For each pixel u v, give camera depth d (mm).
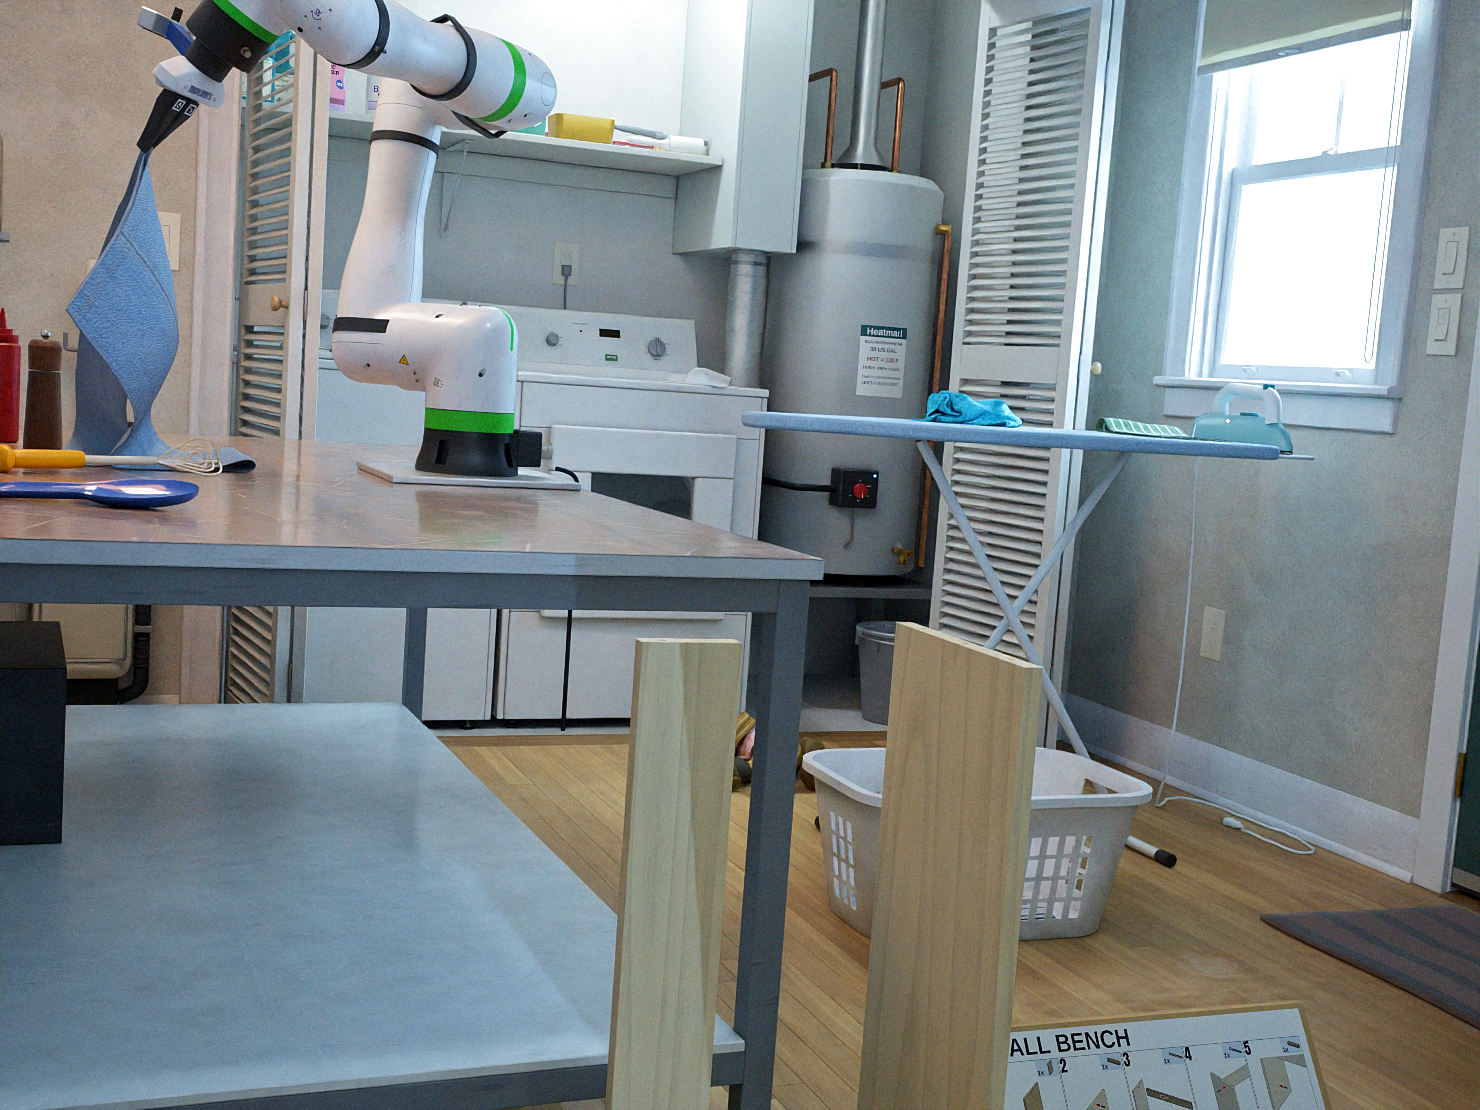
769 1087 1891
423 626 3512
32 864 2313
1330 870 3637
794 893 3201
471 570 1678
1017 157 4639
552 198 5103
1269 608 4044
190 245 3837
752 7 4735
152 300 2326
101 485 1894
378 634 4271
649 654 1430
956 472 4668
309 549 1616
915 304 4986
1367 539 3750
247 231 3920
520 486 2535
